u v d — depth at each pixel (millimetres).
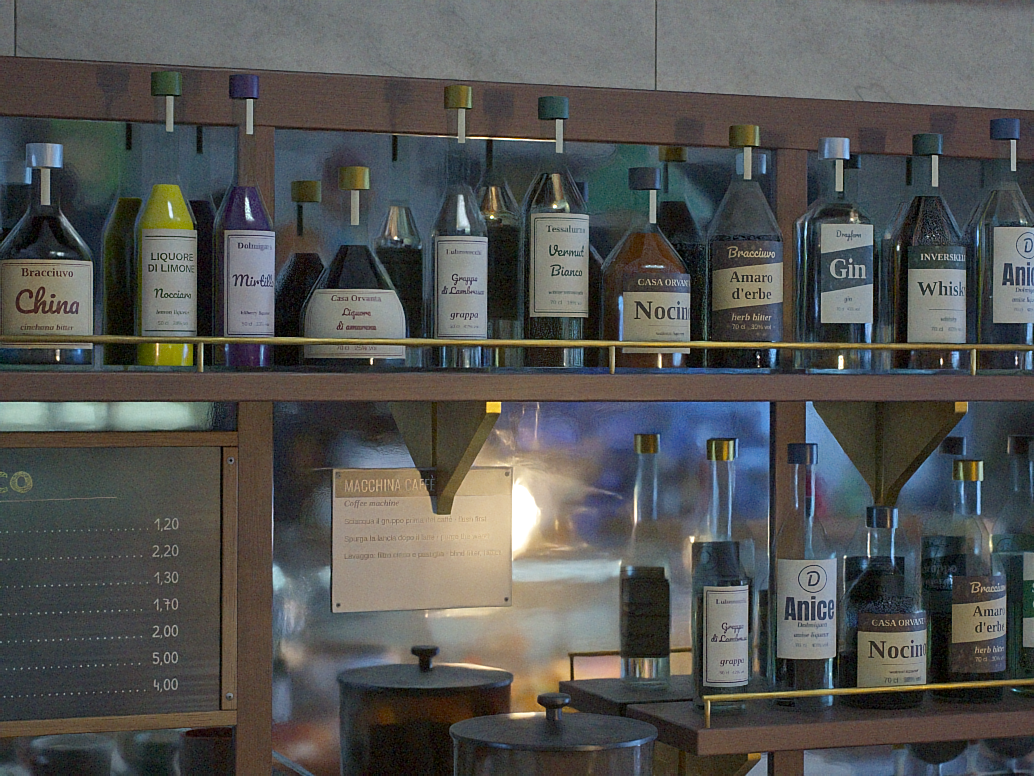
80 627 2245
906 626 2425
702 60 2507
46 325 2096
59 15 2257
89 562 2248
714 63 2512
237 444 2295
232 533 2294
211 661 2293
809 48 2554
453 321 2259
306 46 2347
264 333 2191
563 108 2321
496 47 2421
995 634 2473
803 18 2551
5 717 2220
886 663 2421
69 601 2241
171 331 2163
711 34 2511
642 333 2314
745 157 2397
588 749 2123
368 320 2207
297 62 2344
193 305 2182
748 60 2527
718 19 2514
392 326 2222
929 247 2450
